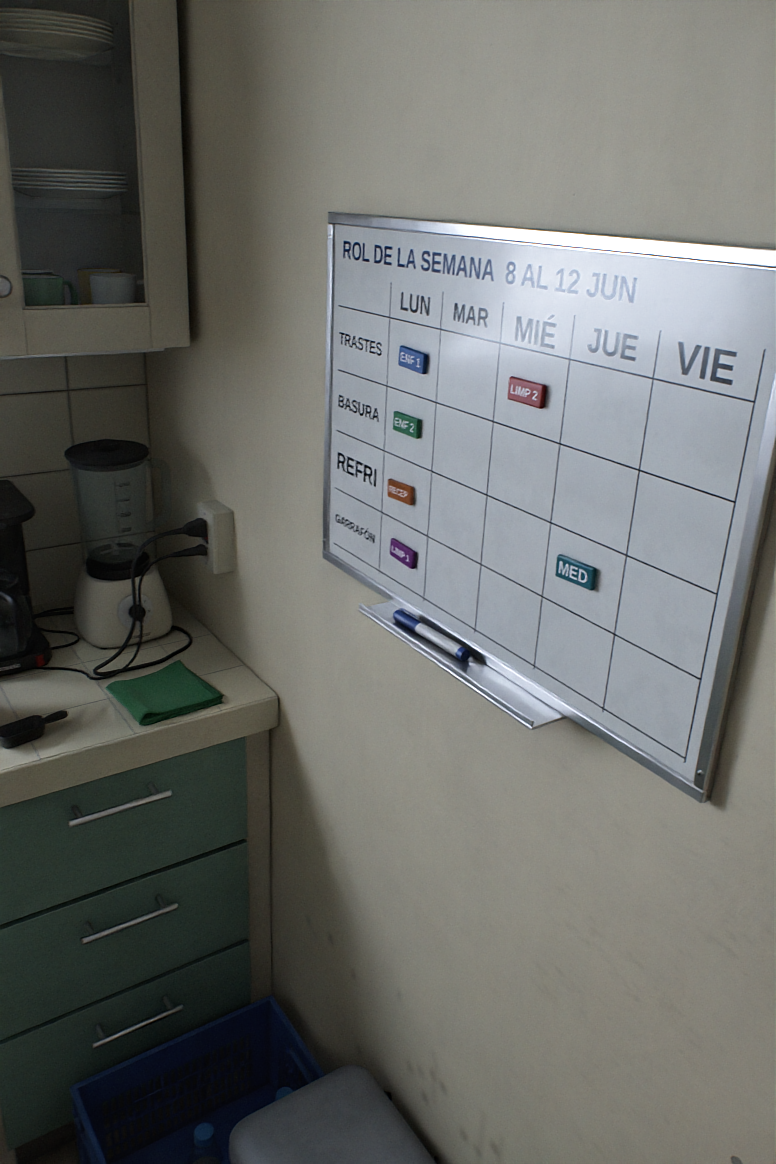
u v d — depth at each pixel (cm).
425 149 104.3
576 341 89.0
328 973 169.6
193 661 175.6
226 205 148.0
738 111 72.0
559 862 107.6
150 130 148.8
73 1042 168.8
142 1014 175.6
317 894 167.4
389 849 141.7
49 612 192.8
